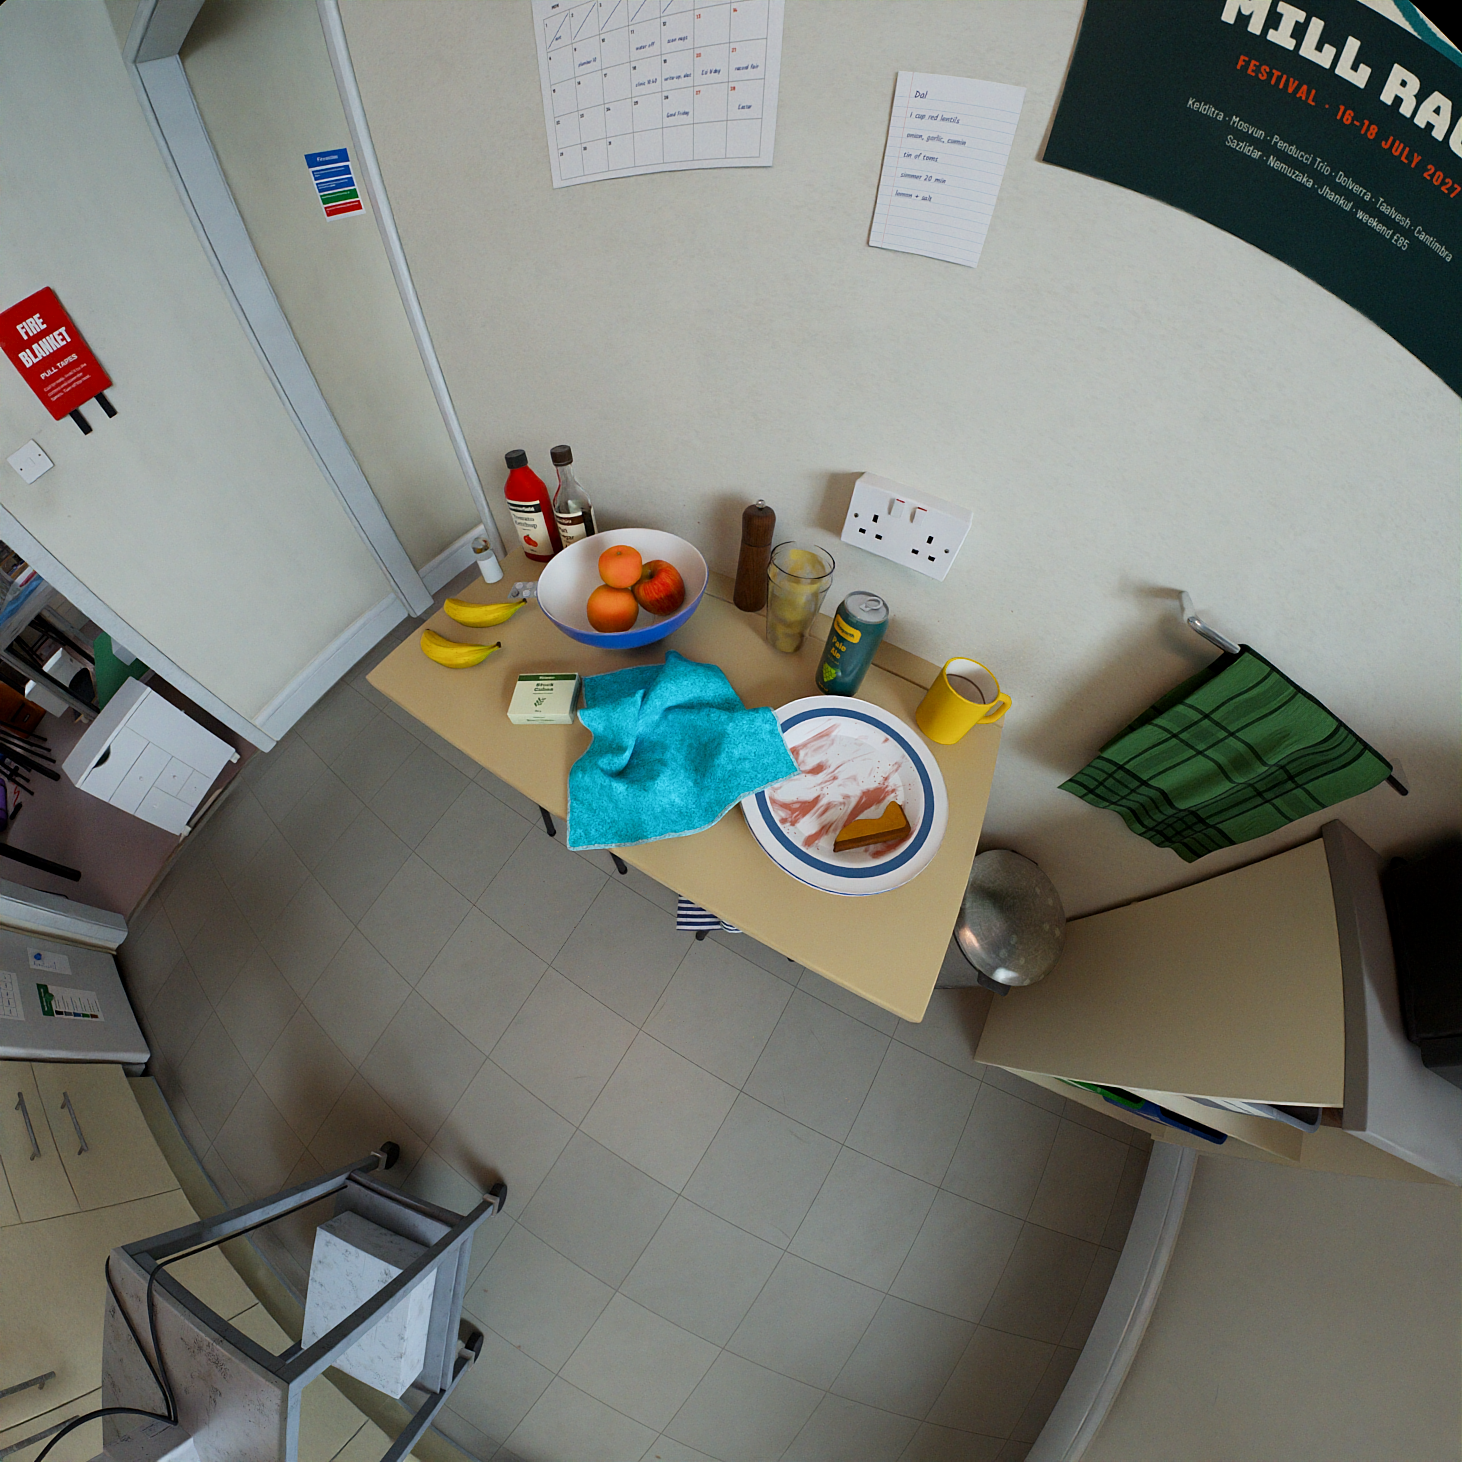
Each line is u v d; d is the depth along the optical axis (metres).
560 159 0.266
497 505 0.856
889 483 0.441
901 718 0.569
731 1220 0.782
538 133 0.243
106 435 0.509
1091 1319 0.550
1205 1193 0.552
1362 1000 0.218
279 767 1.356
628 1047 0.986
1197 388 0.204
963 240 0.222
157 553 0.776
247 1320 0.392
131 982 0.896
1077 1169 0.775
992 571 0.463
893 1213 0.775
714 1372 0.582
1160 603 0.358
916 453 0.407
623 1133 0.882
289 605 1.255
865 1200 0.796
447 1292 0.525
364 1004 0.988
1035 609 0.464
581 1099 0.918
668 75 0.175
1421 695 0.185
